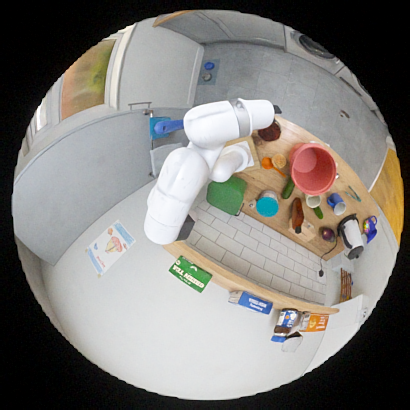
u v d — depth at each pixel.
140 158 0.631
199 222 0.642
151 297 0.329
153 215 0.184
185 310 0.322
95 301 0.202
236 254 0.537
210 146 0.193
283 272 0.474
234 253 0.539
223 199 0.554
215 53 0.512
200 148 0.227
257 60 0.432
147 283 0.369
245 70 0.607
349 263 0.358
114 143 0.413
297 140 0.342
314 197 0.403
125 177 0.597
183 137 0.876
